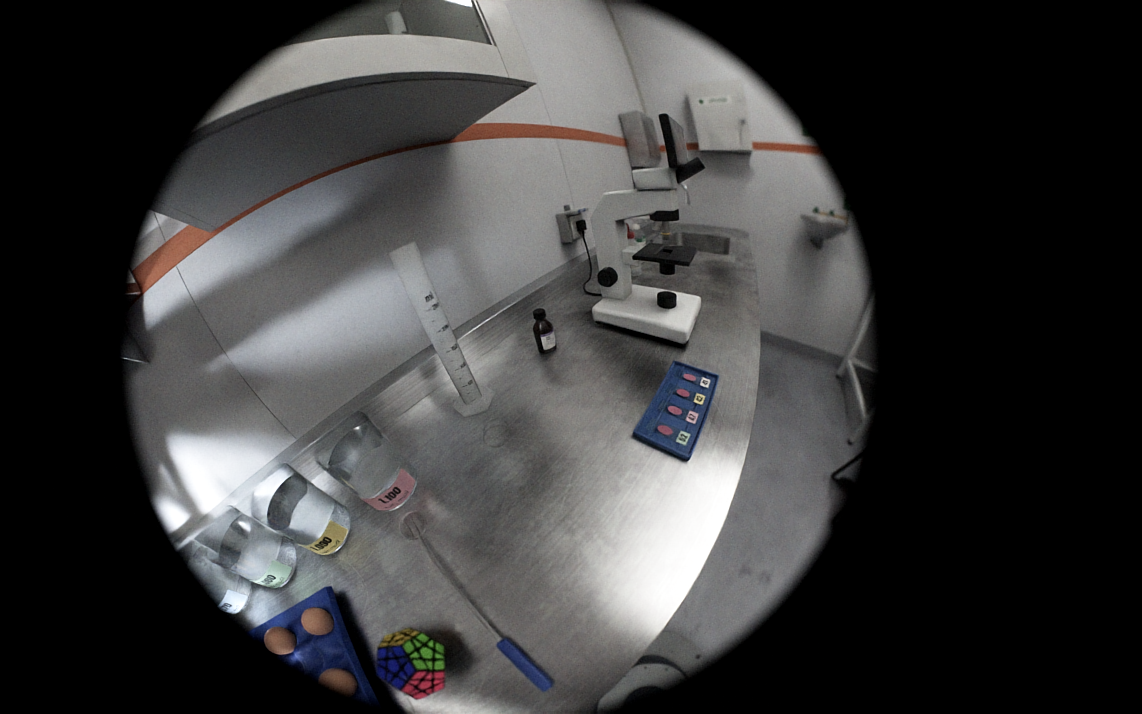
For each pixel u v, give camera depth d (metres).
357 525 0.327
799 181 0.570
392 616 0.191
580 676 0.103
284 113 0.125
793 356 1.075
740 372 0.346
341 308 0.466
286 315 0.389
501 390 0.533
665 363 0.444
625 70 0.827
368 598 0.213
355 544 0.294
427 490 0.371
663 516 0.230
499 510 0.315
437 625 0.181
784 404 0.889
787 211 0.738
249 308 0.330
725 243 1.001
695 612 0.419
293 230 0.349
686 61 0.588
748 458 0.811
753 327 0.415
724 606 0.376
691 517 0.211
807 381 0.880
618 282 0.574
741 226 1.069
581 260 0.857
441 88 0.225
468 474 0.381
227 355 0.313
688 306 0.491
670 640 0.359
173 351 0.220
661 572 0.174
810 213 0.610
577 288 0.852
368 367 0.541
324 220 0.385
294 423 0.441
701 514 0.207
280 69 0.081
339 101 0.161
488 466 0.385
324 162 0.303
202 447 0.279
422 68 0.167
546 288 0.760
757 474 0.723
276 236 0.329
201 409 0.277
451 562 0.258
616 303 0.595
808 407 0.769
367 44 0.116
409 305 0.569
